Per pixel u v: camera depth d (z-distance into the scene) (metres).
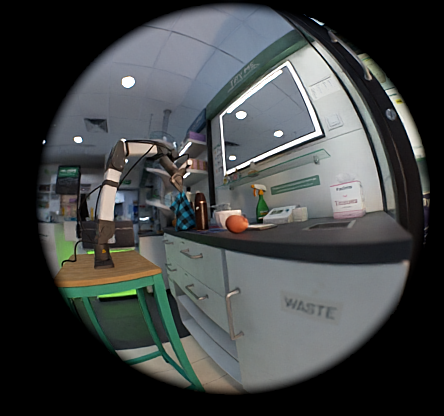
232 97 1.112
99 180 2.939
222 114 1.219
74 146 2.080
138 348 0.541
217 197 1.308
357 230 0.207
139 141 0.484
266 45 1.095
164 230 0.950
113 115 1.832
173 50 1.049
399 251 0.091
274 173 0.829
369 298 0.111
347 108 0.464
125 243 1.377
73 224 0.991
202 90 1.855
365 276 0.125
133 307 1.097
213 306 0.433
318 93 0.565
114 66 0.932
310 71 0.567
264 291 0.263
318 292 0.177
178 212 0.694
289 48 0.584
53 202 1.908
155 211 3.986
